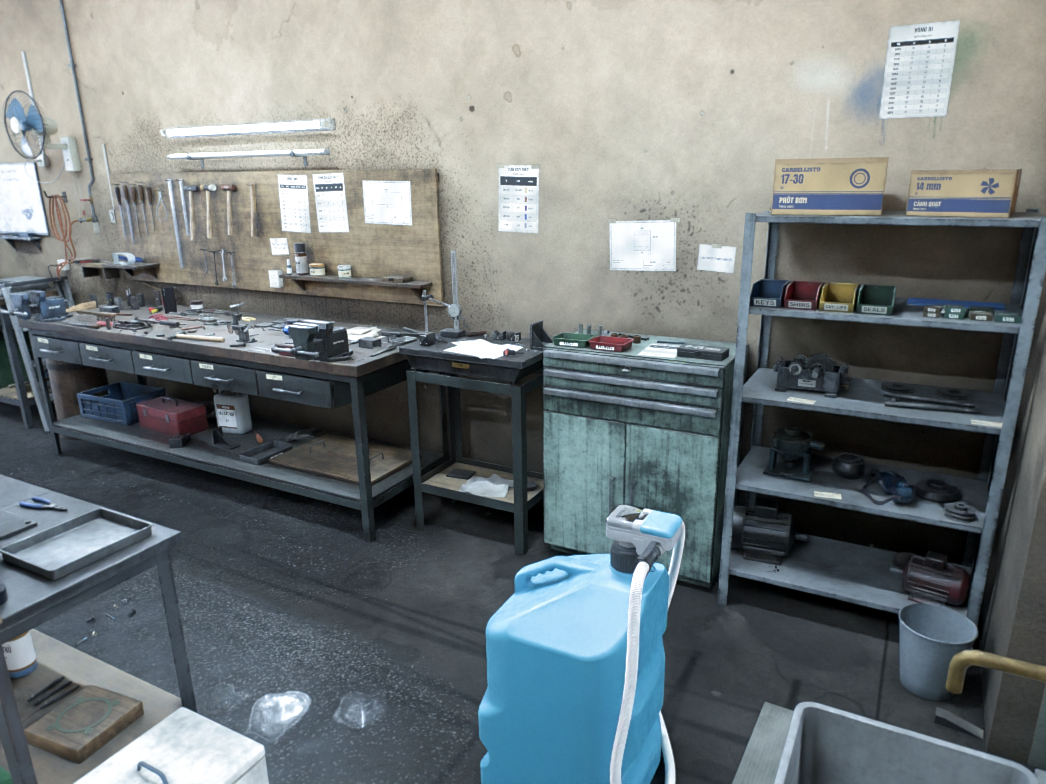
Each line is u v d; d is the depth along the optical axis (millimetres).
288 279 4159
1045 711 2063
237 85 4000
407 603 2963
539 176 3305
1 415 5373
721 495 2946
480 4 3221
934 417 2410
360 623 2837
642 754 2032
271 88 3895
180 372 3750
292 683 2510
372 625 2823
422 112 3502
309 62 3734
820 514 3110
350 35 3577
